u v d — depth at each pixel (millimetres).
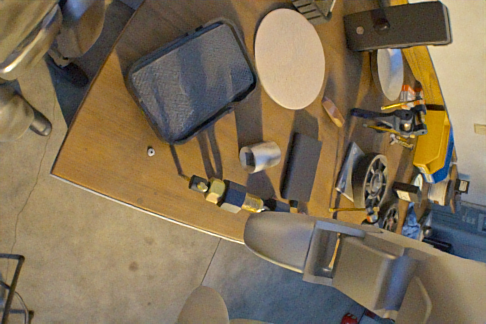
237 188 220
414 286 56
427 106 791
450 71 611
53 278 978
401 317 57
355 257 88
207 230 341
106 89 240
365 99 523
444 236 2720
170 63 260
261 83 352
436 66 628
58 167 224
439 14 303
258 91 352
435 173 893
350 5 452
